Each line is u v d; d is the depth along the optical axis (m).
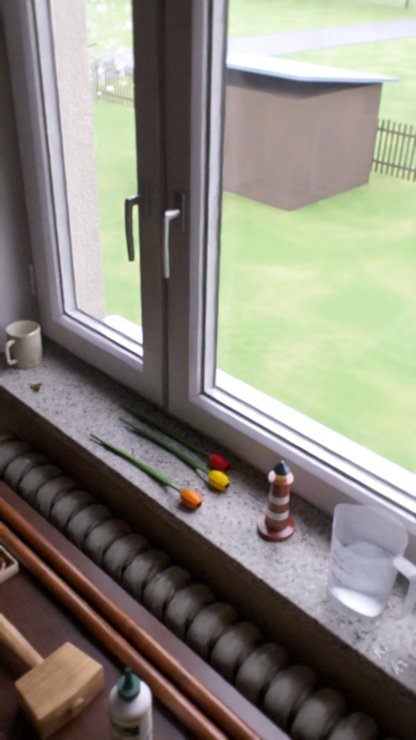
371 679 1.106
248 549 1.214
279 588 1.143
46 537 1.360
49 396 1.593
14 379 1.649
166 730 1.039
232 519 1.275
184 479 1.364
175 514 1.283
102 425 1.506
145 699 0.960
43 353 1.753
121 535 1.409
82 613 1.181
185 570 1.337
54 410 1.548
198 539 1.254
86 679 1.045
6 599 1.233
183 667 1.099
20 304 1.738
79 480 1.599
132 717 0.945
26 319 1.770
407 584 1.157
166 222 1.210
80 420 1.519
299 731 1.080
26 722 1.044
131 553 1.363
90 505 1.466
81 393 1.607
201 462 1.409
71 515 1.462
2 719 1.047
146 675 1.086
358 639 1.062
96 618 1.171
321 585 1.151
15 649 1.107
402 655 1.043
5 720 1.045
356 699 1.155
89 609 1.188
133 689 0.946
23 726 1.038
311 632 1.175
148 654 1.127
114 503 1.517
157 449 1.441
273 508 1.211
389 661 1.034
